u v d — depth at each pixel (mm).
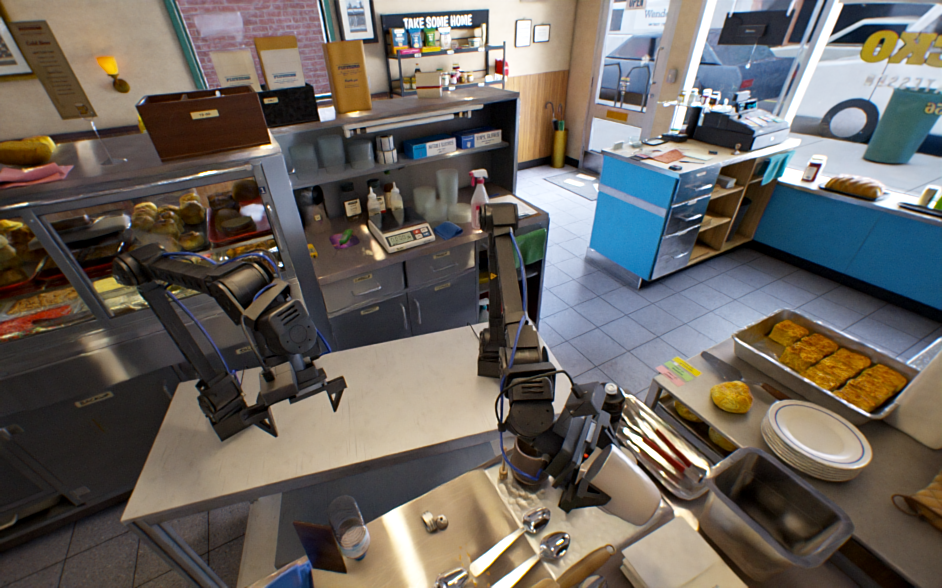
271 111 1560
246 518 1760
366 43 3778
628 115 4414
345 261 1748
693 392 999
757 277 3079
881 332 2525
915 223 2508
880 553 700
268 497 1679
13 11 2741
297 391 526
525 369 602
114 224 1503
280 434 1112
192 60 3277
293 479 1008
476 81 4268
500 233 849
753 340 1129
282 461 1043
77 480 1624
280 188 1421
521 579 741
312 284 1670
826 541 636
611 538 790
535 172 5291
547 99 5028
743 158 2654
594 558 696
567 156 5454
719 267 3218
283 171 1397
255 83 1524
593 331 2659
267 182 1391
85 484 1649
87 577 1608
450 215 2078
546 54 4711
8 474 1497
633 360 2425
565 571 689
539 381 555
